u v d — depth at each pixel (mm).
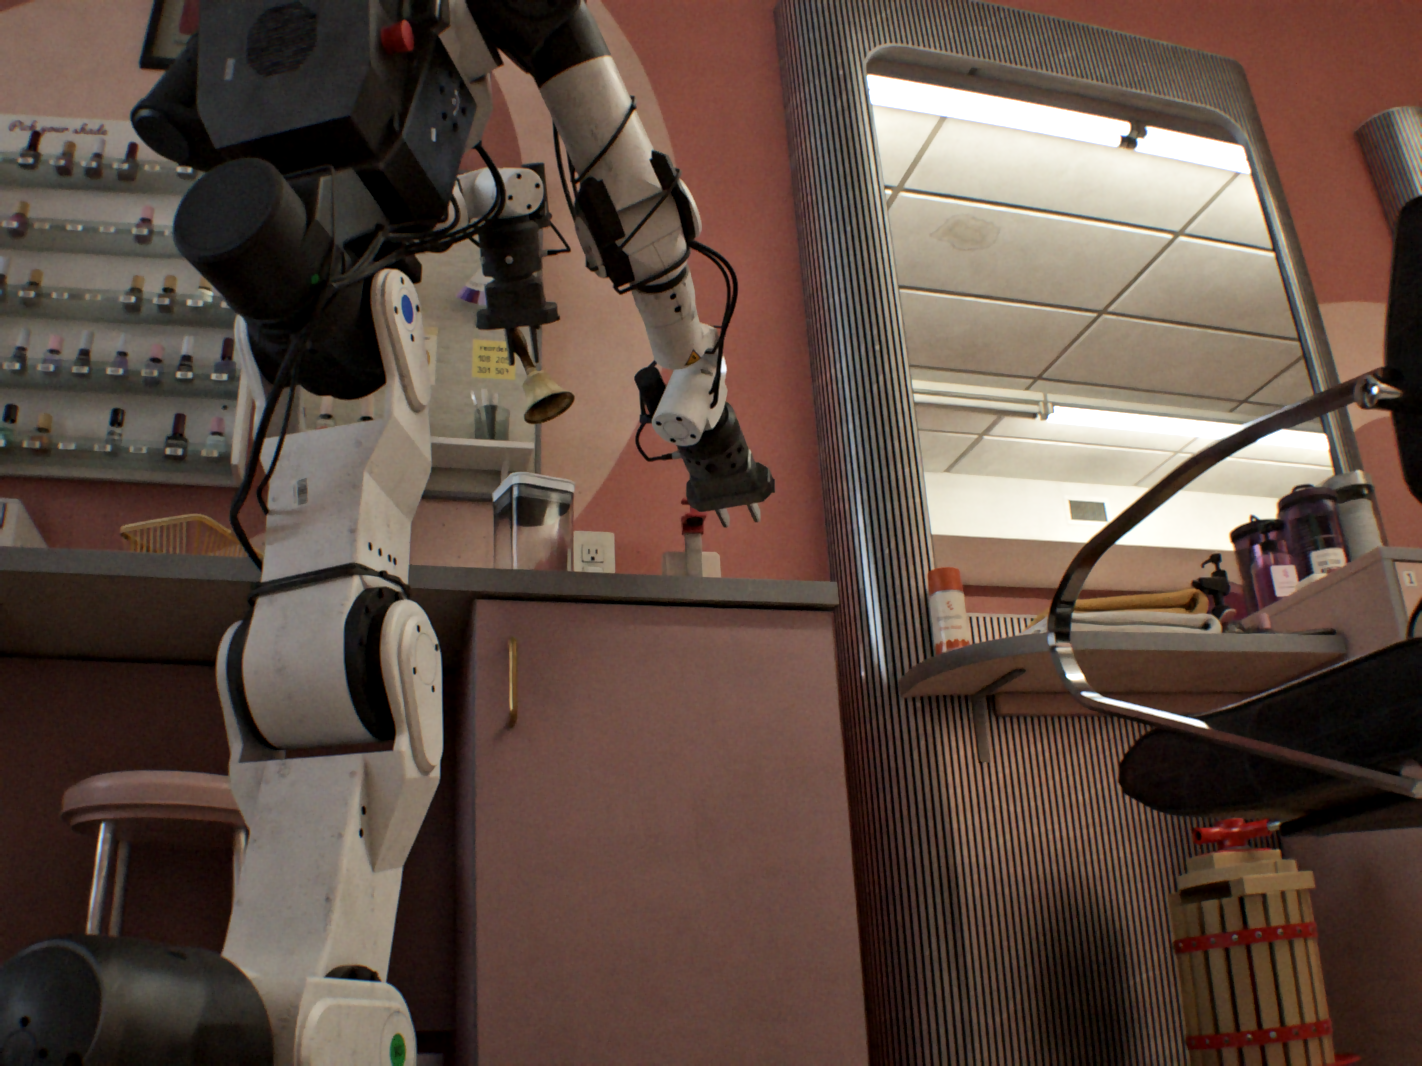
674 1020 1445
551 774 1518
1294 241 2669
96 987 707
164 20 2261
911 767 1960
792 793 1590
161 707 1743
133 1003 713
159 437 1950
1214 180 2671
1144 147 2646
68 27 2209
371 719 1094
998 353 2310
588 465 2152
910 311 2292
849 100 2447
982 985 1840
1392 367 956
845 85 2464
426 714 1127
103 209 2071
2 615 1564
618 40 2536
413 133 1246
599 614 1612
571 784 1520
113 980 713
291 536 1158
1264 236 2647
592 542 2063
